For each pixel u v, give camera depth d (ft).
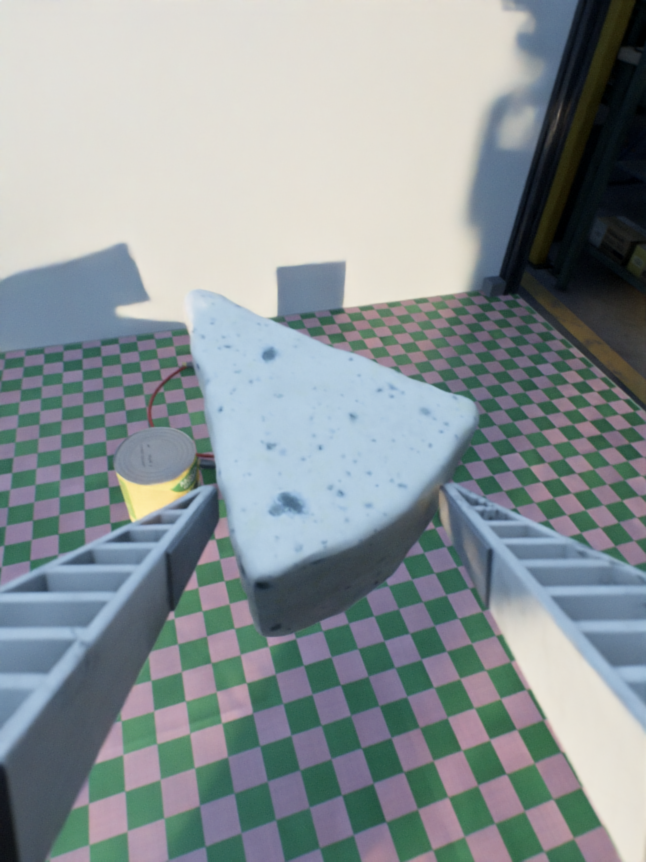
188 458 1.716
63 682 0.229
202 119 2.202
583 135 7.506
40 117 2.032
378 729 1.483
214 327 0.587
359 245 2.807
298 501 0.478
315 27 2.113
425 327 2.935
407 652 1.641
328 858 1.276
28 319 2.526
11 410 2.308
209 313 0.602
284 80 2.201
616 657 0.267
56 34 1.889
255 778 1.385
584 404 2.533
